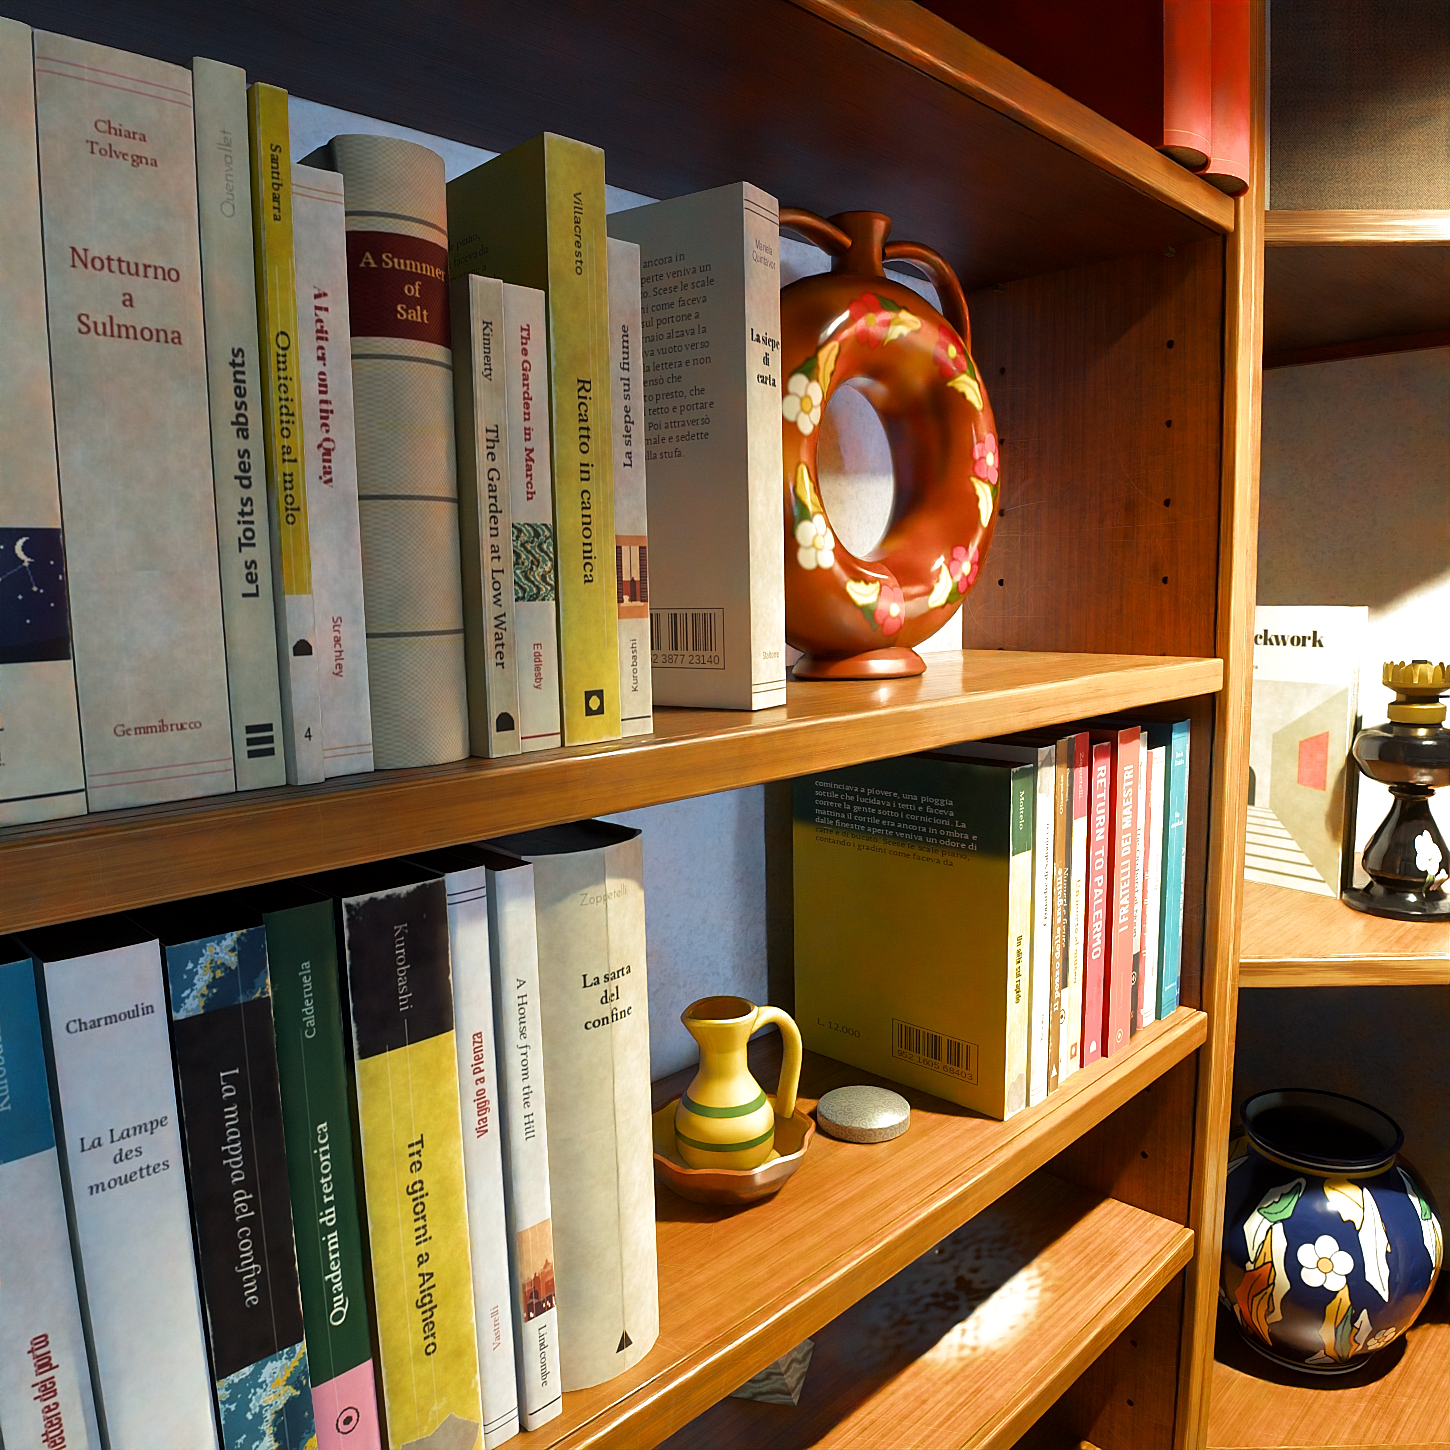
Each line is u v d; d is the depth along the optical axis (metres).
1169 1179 0.753
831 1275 0.454
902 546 0.609
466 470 0.327
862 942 0.639
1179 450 0.697
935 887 0.598
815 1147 0.560
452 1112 0.337
